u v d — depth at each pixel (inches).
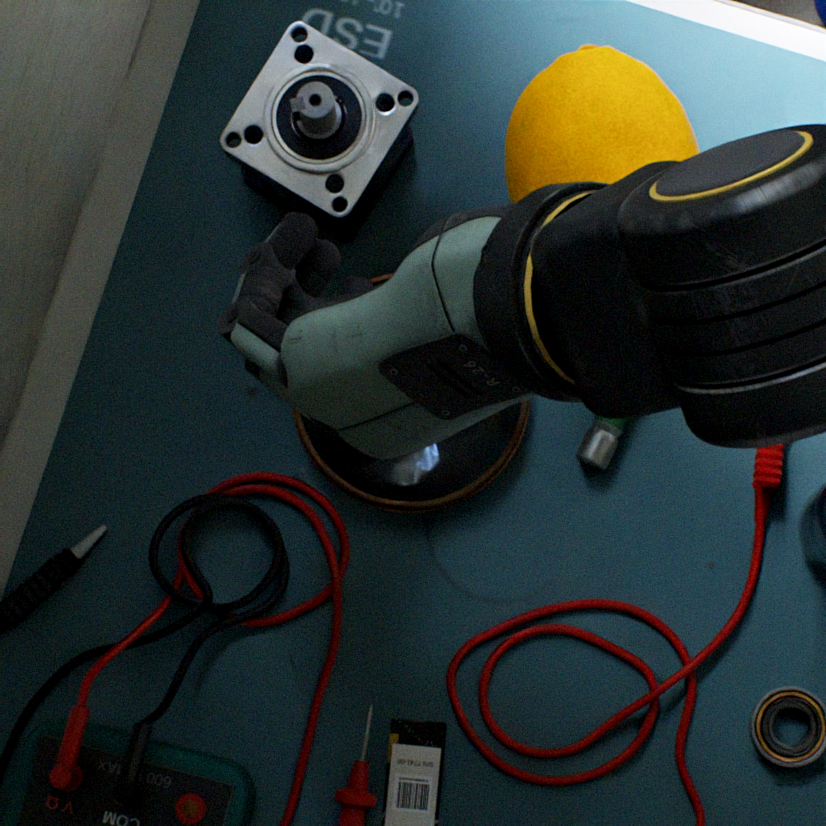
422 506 38.13
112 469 38.70
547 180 36.59
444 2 39.55
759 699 38.03
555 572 38.39
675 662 38.18
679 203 25.84
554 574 38.38
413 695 38.19
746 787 37.93
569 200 28.69
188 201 39.21
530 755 37.93
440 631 38.30
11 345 60.81
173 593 38.04
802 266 25.42
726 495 38.49
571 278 27.65
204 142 39.33
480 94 39.35
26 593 37.90
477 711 38.14
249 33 39.54
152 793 36.51
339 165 36.48
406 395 30.96
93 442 38.76
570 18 39.48
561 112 36.54
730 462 38.55
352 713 38.17
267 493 38.45
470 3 39.54
